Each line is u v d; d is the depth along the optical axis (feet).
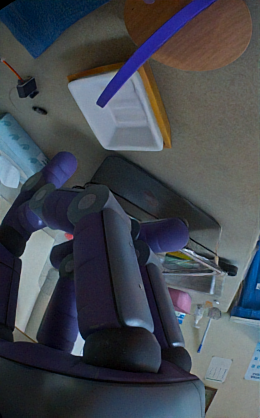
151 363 0.169
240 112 0.738
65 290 0.412
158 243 0.429
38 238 2.346
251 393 5.253
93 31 0.589
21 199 0.412
